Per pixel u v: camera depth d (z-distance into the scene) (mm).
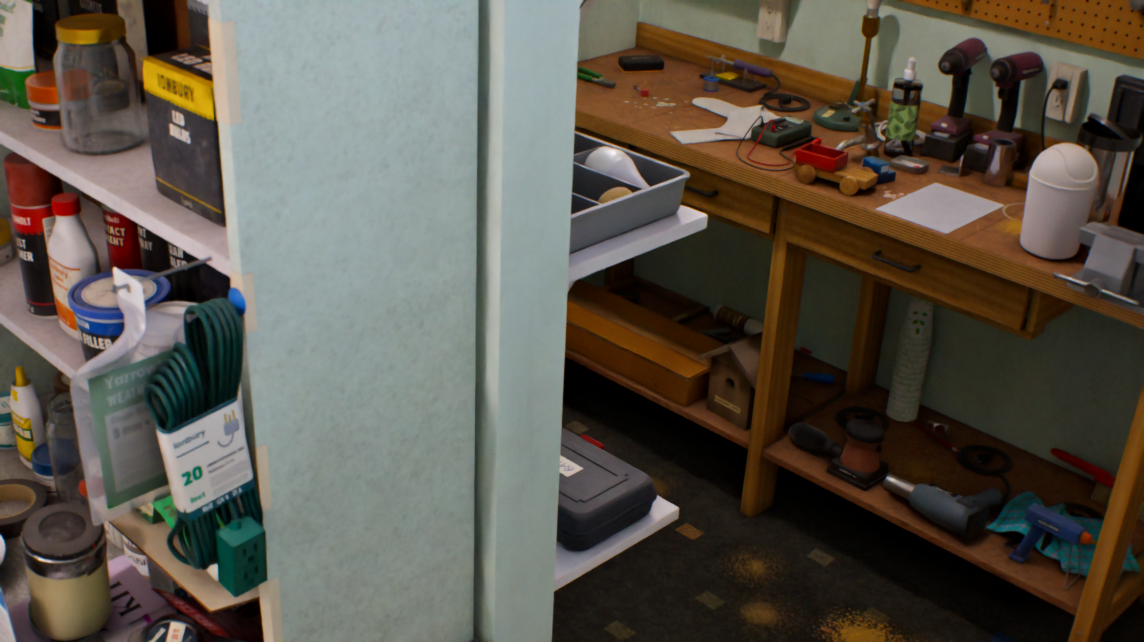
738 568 3201
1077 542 2771
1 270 1783
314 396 1284
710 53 3609
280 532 1321
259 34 1089
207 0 1073
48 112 1466
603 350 3613
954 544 2952
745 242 3759
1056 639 2981
